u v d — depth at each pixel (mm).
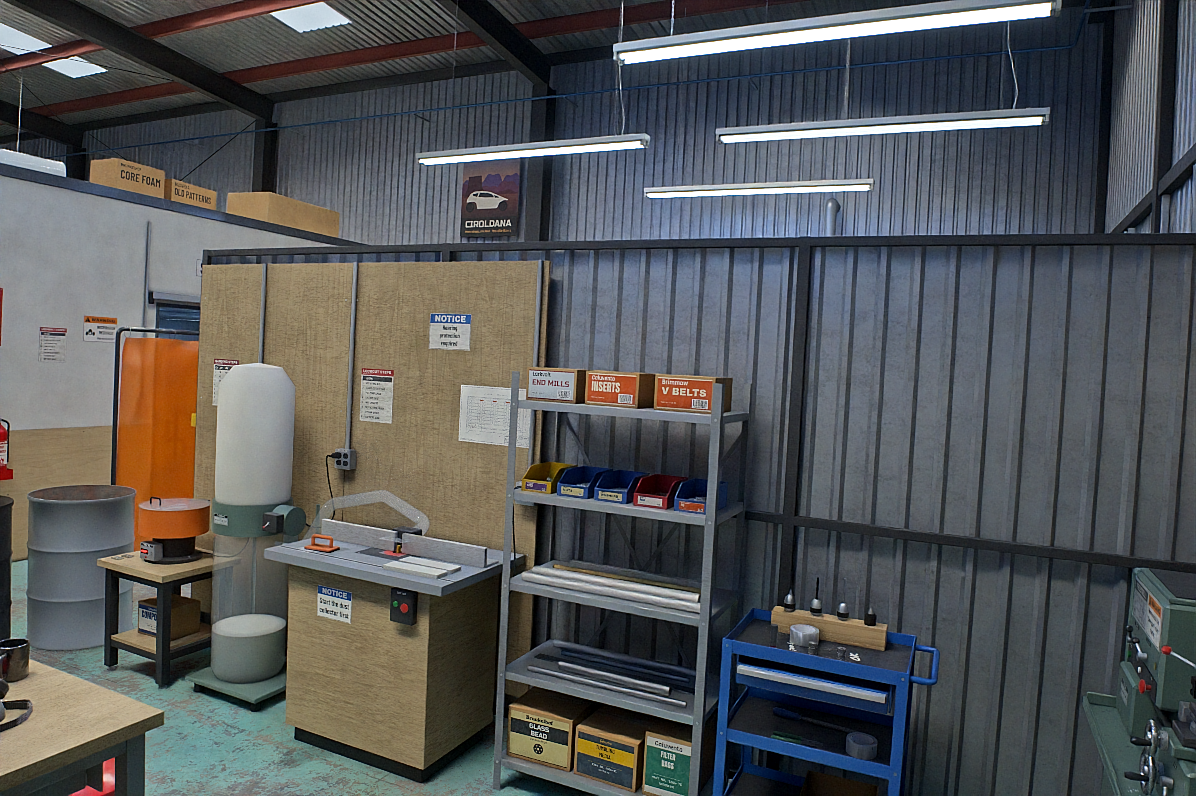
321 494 4318
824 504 3282
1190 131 4677
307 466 4361
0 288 5944
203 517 4326
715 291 3478
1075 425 2894
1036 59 8101
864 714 2984
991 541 2958
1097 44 7867
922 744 3097
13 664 2035
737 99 9463
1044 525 2919
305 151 12391
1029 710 2936
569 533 3785
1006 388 2992
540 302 3717
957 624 3065
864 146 8843
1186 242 2690
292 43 10825
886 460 3178
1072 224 7976
